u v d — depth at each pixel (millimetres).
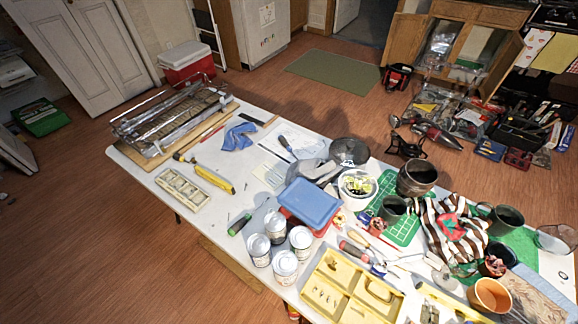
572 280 752
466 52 2891
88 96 2431
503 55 2190
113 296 1427
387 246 837
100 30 2282
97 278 1496
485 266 741
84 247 1630
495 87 2170
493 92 2199
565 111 2198
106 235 1683
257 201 971
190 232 1682
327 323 695
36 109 2484
